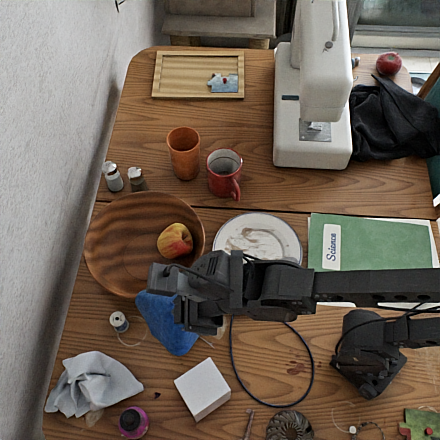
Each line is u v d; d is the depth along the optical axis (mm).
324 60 958
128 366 924
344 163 1122
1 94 754
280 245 1047
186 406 886
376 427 866
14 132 802
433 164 1163
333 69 945
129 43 1521
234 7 1831
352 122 1195
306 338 949
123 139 1215
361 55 1364
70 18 1020
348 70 947
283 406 880
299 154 1103
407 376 910
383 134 1194
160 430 866
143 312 903
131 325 966
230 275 679
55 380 913
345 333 770
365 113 1222
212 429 866
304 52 990
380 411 879
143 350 940
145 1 1713
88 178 1194
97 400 854
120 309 983
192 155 1065
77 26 1063
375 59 1355
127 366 924
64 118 1016
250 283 694
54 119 964
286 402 888
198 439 858
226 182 1058
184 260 1008
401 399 890
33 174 883
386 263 1022
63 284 1066
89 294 1001
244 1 1806
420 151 1148
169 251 963
